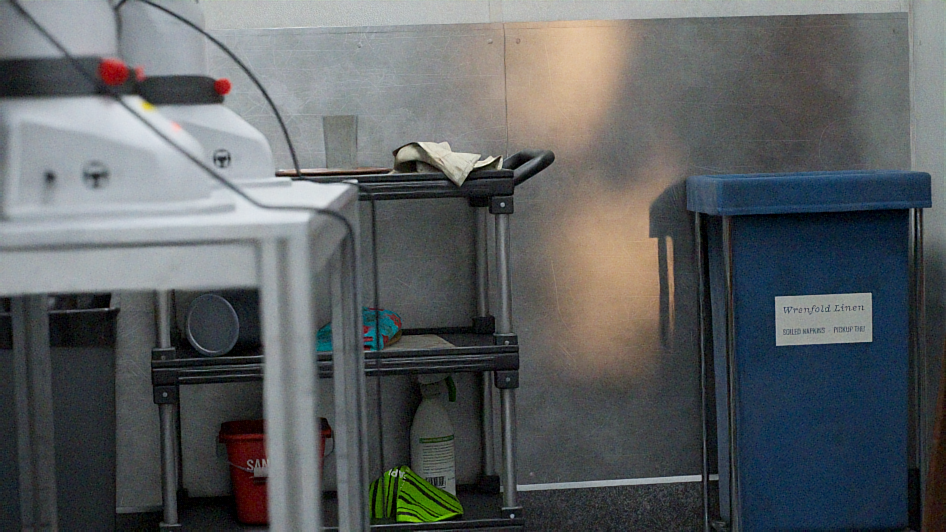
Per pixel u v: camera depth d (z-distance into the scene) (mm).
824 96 4706
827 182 4360
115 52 1917
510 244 4631
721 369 4561
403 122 4582
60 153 1858
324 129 4559
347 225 1839
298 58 4542
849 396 4438
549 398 4662
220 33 4516
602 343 4671
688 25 4655
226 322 4230
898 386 4445
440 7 4581
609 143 4646
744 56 4676
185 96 2642
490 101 4605
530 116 4619
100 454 4020
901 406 4450
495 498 4492
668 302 4686
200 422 4561
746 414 4416
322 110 4556
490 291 4630
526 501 4665
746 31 4673
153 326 4535
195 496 4569
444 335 4535
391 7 4566
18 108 1870
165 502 4125
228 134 2660
